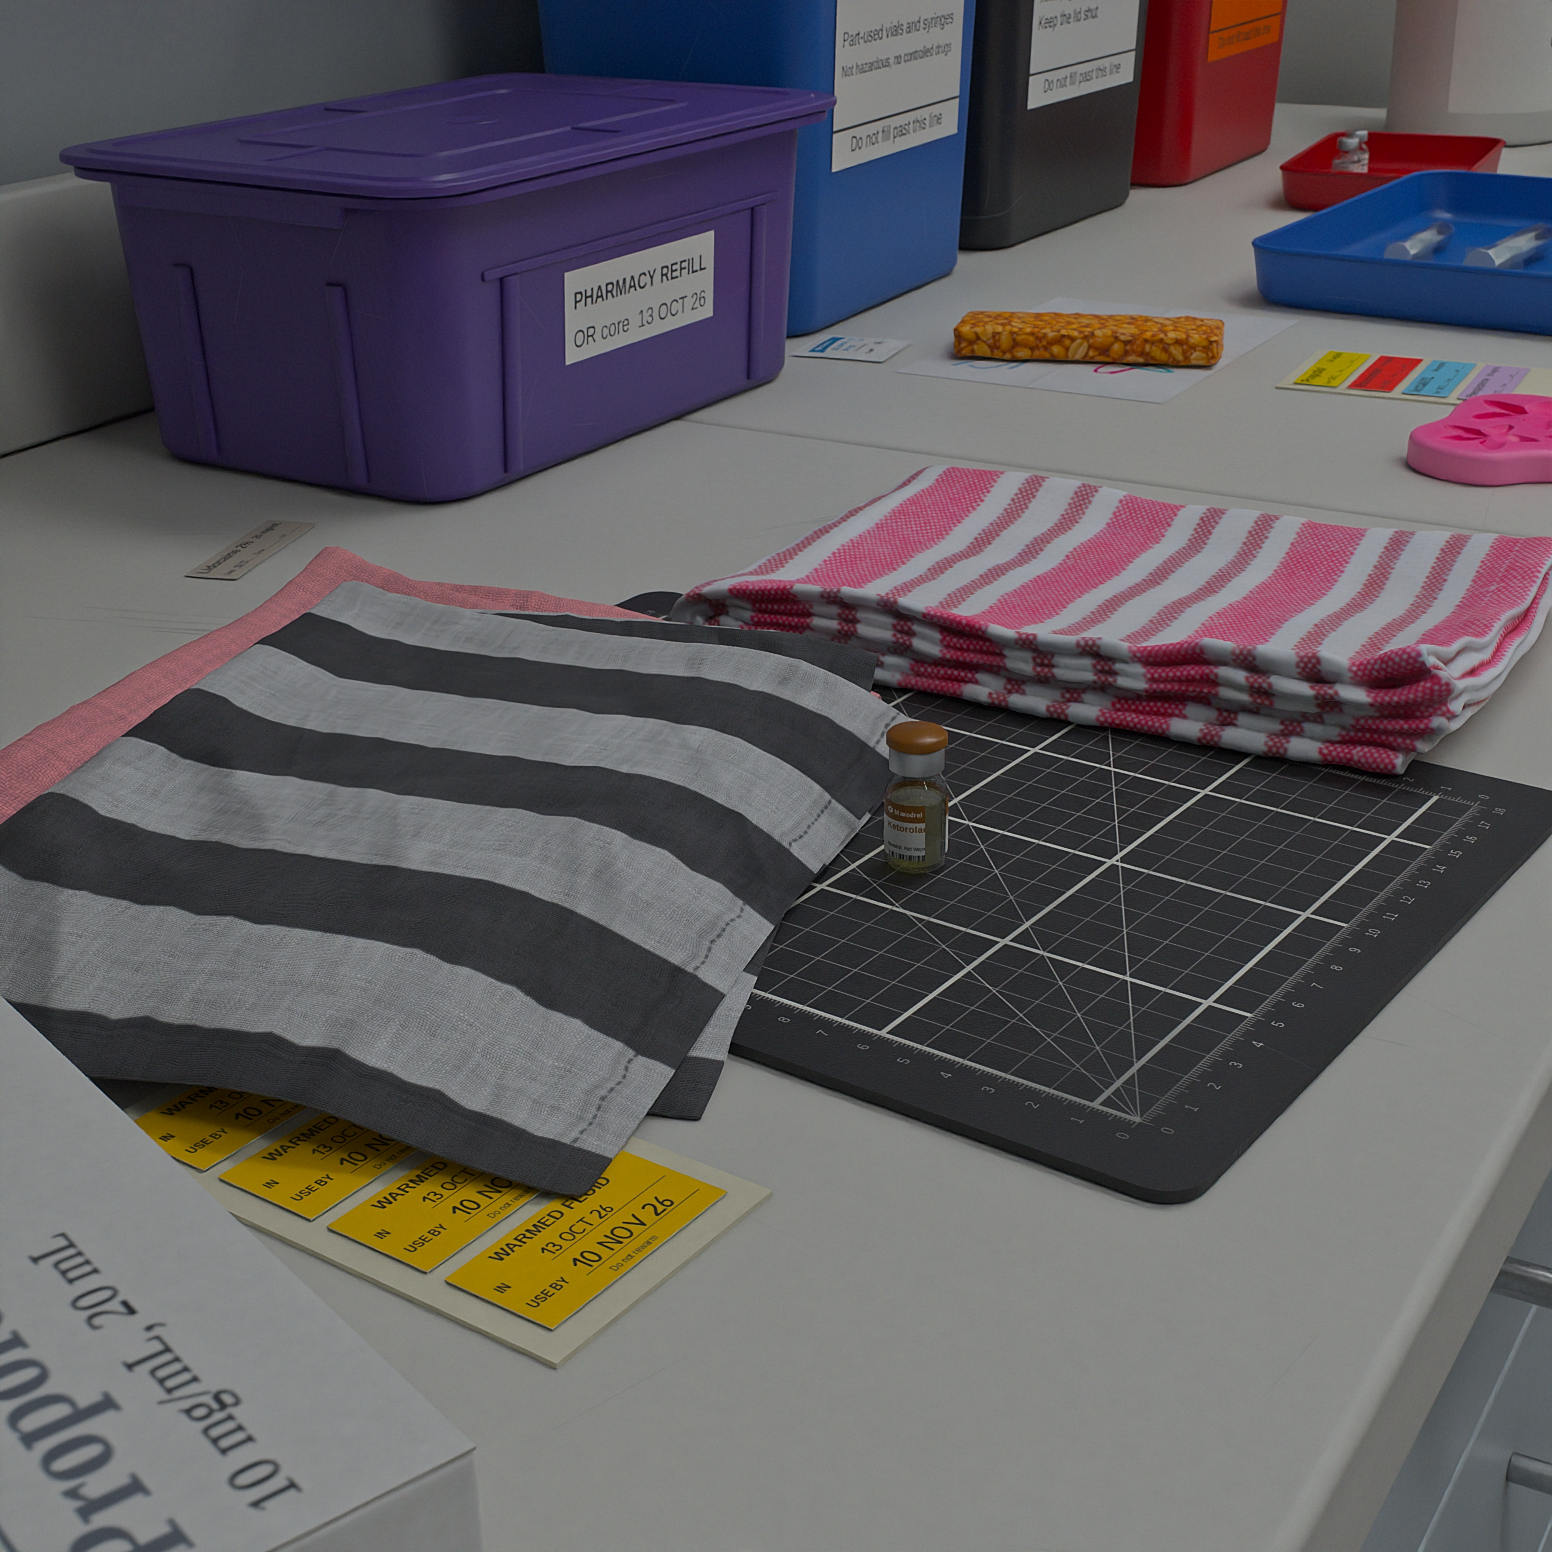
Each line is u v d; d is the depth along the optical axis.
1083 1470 0.361
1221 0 1.446
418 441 0.833
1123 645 0.623
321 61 1.078
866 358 1.045
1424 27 1.594
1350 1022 0.482
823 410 0.967
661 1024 0.476
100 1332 0.296
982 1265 0.411
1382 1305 0.398
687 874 0.516
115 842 0.522
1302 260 1.117
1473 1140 0.446
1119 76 1.353
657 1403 0.377
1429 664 0.587
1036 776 0.603
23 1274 0.307
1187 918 0.527
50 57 0.941
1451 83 1.591
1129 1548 0.345
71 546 0.809
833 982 0.501
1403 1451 0.405
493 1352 0.390
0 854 0.512
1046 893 0.540
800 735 0.585
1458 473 0.852
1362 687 0.596
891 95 1.109
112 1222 0.318
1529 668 0.678
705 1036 0.479
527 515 0.835
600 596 0.751
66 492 0.872
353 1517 0.265
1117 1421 0.371
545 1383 0.382
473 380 0.833
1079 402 0.972
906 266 1.167
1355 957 0.508
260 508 0.848
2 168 0.931
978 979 0.502
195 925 0.489
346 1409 0.281
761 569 0.720
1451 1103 0.458
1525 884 0.547
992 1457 0.364
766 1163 0.442
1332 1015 0.485
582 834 0.518
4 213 0.897
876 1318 0.397
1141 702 0.627
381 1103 0.442
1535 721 0.640
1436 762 0.615
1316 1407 0.374
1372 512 0.824
